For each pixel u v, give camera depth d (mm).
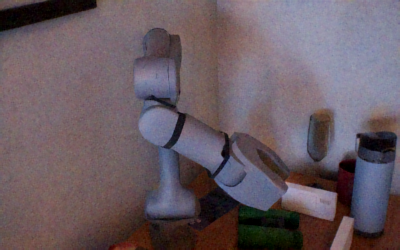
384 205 1067
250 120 1440
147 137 763
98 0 936
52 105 881
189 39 1258
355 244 1087
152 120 751
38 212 900
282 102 1361
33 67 827
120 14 1000
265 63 1343
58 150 916
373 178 1035
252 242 1058
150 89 740
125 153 1105
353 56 1207
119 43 1015
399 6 1109
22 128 831
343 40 1205
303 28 1248
